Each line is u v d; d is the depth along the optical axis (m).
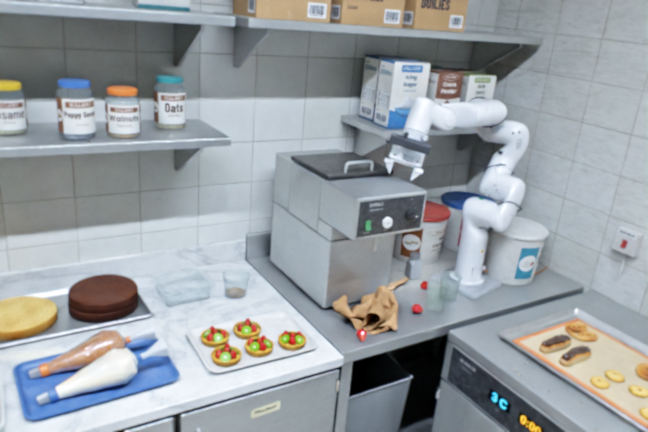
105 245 1.933
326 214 1.801
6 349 1.560
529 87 2.376
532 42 2.246
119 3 1.708
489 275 2.244
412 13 1.953
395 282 2.083
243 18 1.663
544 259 2.406
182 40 1.749
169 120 1.740
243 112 2.028
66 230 1.850
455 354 1.841
